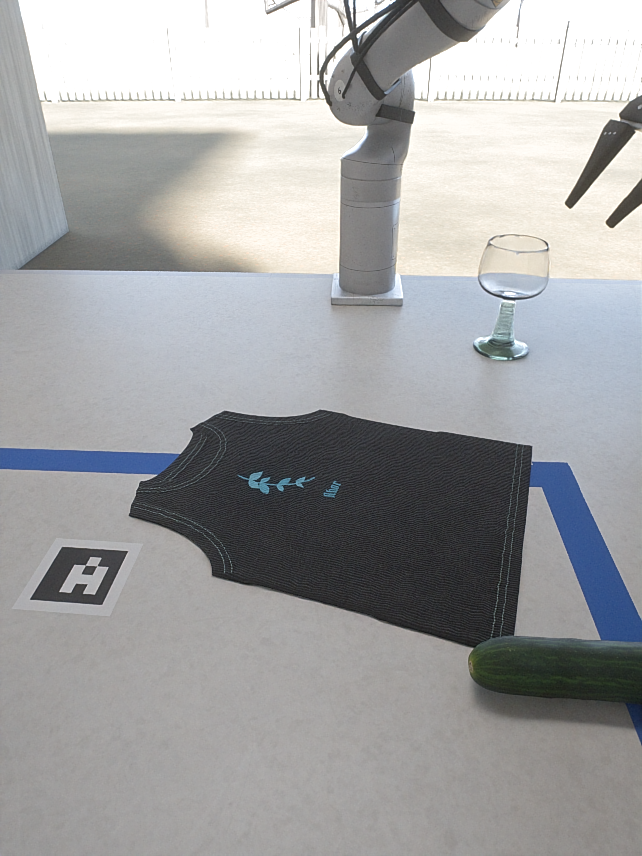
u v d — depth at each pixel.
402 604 0.460
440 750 0.369
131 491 0.578
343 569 0.490
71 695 0.400
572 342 0.850
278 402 0.715
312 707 0.393
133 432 0.662
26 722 0.384
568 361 0.802
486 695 0.400
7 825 0.333
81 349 0.835
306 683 0.408
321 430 0.659
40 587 0.478
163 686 0.406
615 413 0.693
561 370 0.780
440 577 0.482
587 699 0.382
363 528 0.530
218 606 0.463
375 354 0.819
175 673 0.414
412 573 0.486
